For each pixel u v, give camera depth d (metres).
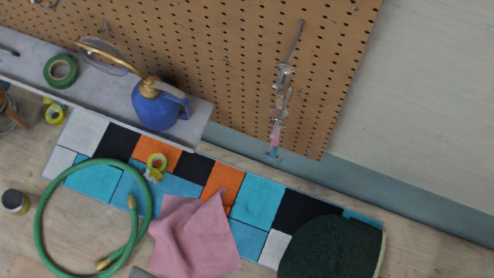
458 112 0.850
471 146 0.932
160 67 1.062
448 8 0.644
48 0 0.972
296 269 1.324
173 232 1.363
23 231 1.382
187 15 0.843
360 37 0.725
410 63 0.782
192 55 0.963
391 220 1.395
